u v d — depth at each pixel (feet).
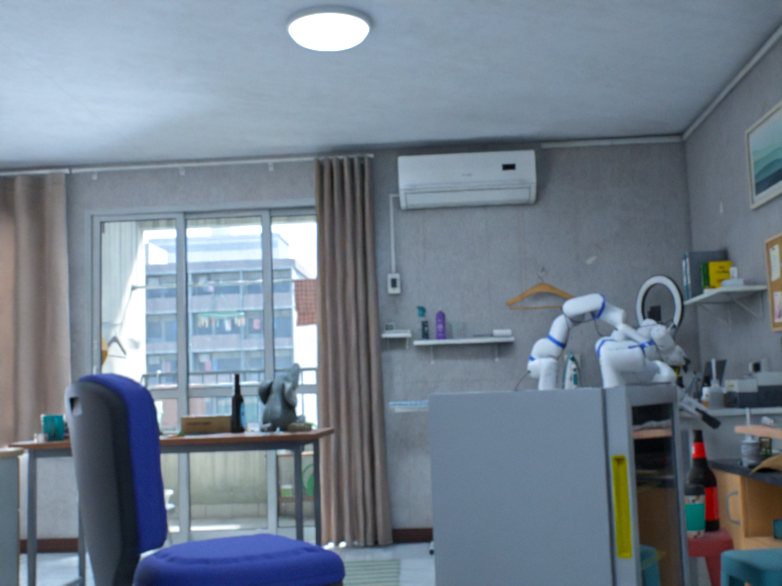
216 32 12.563
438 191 18.064
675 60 14.277
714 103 16.181
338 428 18.000
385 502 17.537
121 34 12.511
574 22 12.664
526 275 18.363
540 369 14.531
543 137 18.341
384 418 18.232
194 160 18.989
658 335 13.942
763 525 11.132
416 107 16.145
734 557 7.195
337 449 17.628
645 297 17.747
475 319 18.331
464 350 18.281
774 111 13.315
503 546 6.573
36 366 18.407
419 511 18.010
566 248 18.374
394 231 18.603
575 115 16.950
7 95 14.761
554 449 6.446
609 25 12.811
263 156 18.915
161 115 16.072
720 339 16.617
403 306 18.438
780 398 12.815
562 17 12.479
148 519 7.070
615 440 6.246
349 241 17.924
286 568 7.531
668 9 12.338
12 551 7.230
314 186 18.160
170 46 12.994
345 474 17.466
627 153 18.499
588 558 6.274
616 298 18.217
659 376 12.165
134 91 14.796
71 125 16.450
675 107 16.680
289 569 7.536
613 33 13.105
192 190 18.926
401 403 17.175
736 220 15.432
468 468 6.746
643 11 12.375
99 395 7.098
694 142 17.769
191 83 14.524
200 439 10.775
